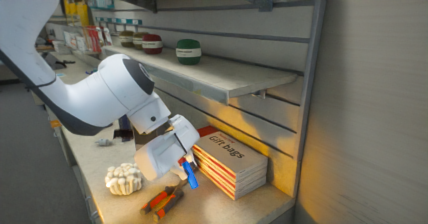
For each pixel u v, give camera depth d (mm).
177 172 576
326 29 538
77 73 2239
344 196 598
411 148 468
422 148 455
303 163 671
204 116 994
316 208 674
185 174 578
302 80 590
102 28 1712
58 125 1196
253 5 672
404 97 457
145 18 1223
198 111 1024
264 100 705
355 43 499
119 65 457
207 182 776
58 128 2098
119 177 733
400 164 488
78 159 915
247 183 711
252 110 755
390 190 514
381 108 490
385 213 534
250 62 729
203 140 841
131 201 705
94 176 817
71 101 434
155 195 725
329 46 541
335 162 595
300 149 652
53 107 421
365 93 506
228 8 752
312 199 677
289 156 684
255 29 671
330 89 561
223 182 727
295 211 739
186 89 1062
